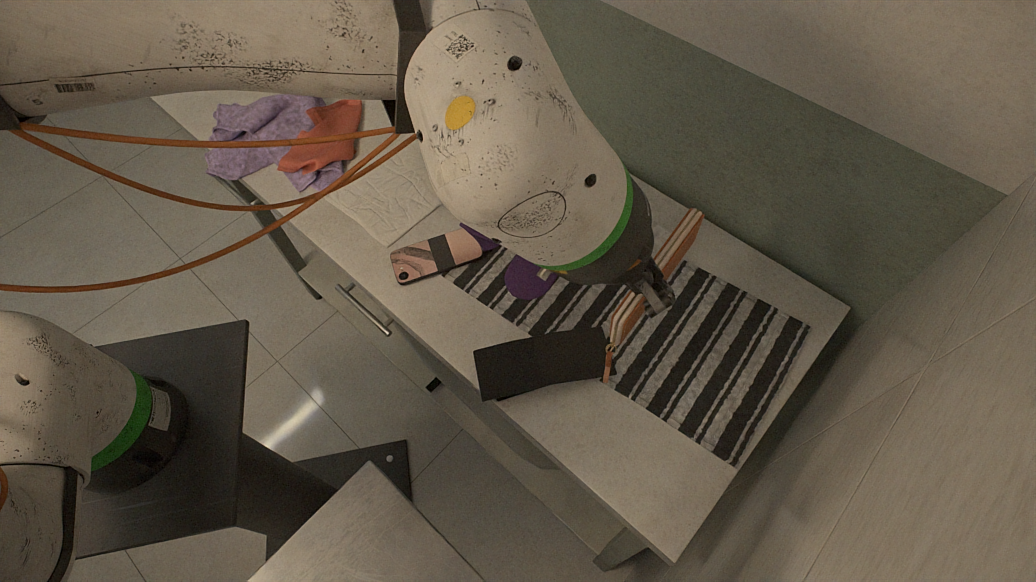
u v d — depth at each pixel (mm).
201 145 340
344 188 984
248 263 1982
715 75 759
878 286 806
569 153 307
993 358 349
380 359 1776
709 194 918
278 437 1654
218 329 808
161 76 321
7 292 1945
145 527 671
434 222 946
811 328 821
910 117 621
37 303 1918
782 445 775
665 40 777
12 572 426
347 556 301
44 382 534
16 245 2050
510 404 777
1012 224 514
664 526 691
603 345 809
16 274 1983
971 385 350
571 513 1346
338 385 1734
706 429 748
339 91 366
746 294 853
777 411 762
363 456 1606
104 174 349
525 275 879
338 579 295
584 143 321
